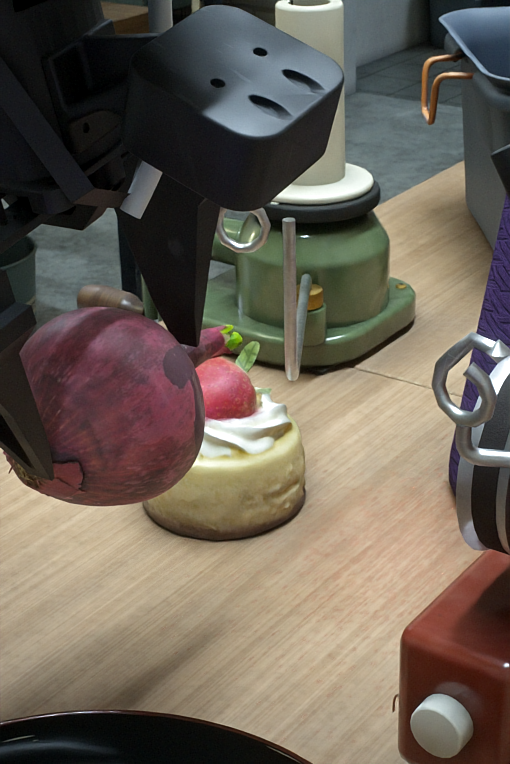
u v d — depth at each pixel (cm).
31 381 47.8
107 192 41.7
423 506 67.7
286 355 63.9
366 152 418.1
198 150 37.0
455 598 45.4
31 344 48.7
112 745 42.4
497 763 43.5
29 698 55.6
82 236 360.0
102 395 46.9
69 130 40.9
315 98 37.4
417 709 43.6
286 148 37.1
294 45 38.9
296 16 77.1
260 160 36.5
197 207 48.5
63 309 317.1
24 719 41.9
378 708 54.4
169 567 63.7
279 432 66.1
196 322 51.1
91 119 41.4
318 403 77.9
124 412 47.1
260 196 37.5
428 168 402.3
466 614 44.6
